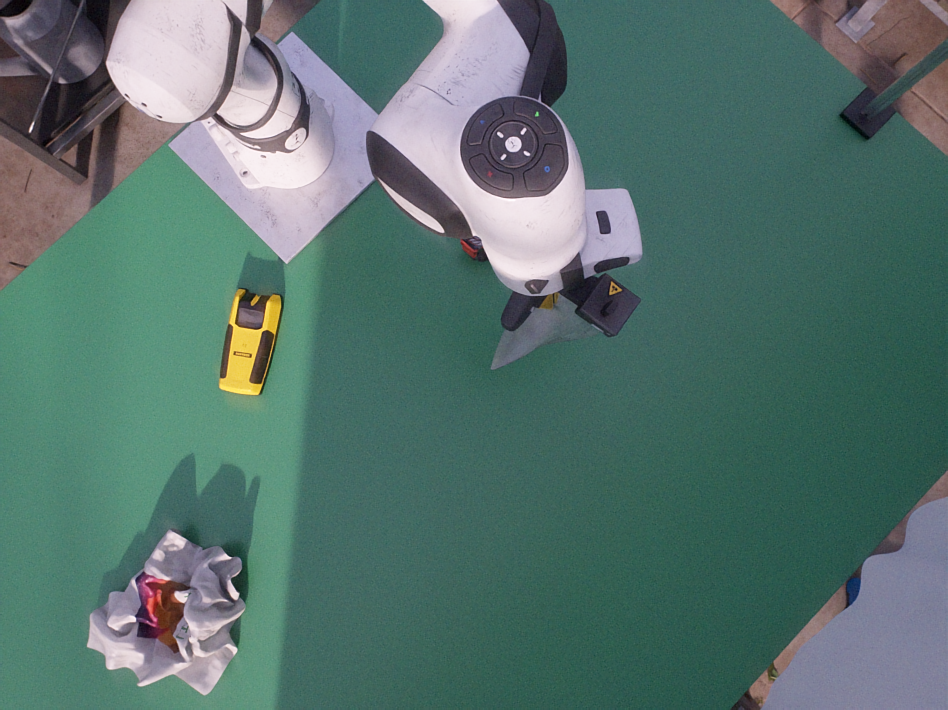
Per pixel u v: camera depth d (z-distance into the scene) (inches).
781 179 41.29
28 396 39.71
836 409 39.69
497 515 38.96
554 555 38.70
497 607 38.37
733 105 41.84
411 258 40.70
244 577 38.54
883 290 40.51
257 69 31.29
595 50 42.24
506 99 16.99
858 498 39.10
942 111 75.84
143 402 39.68
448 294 40.45
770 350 40.08
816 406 39.71
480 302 40.39
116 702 37.77
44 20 62.17
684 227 40.94
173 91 26.53
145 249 40.73
